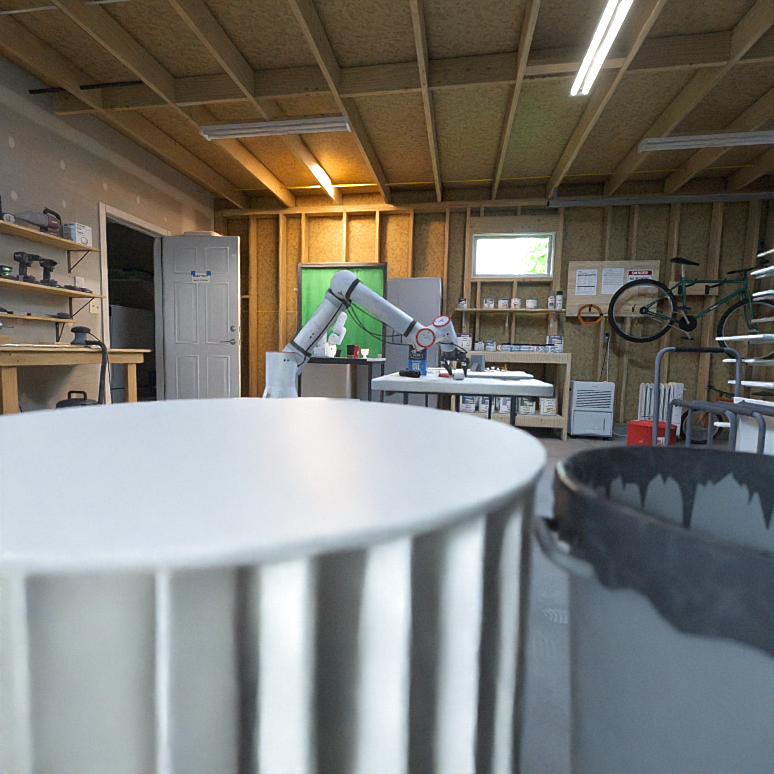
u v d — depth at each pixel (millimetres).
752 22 2431
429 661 378
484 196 5112
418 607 380
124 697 306
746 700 395
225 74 3118
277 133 3467
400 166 4575
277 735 301
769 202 4616
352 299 1749
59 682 263
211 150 4315
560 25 2597
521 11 2498
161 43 2829
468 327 5123
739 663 396
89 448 477
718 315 4789
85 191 3678
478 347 4986
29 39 2754
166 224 4685
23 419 655
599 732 545
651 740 470
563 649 1286
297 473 397
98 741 289
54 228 3227
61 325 3501
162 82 3059
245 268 5693
